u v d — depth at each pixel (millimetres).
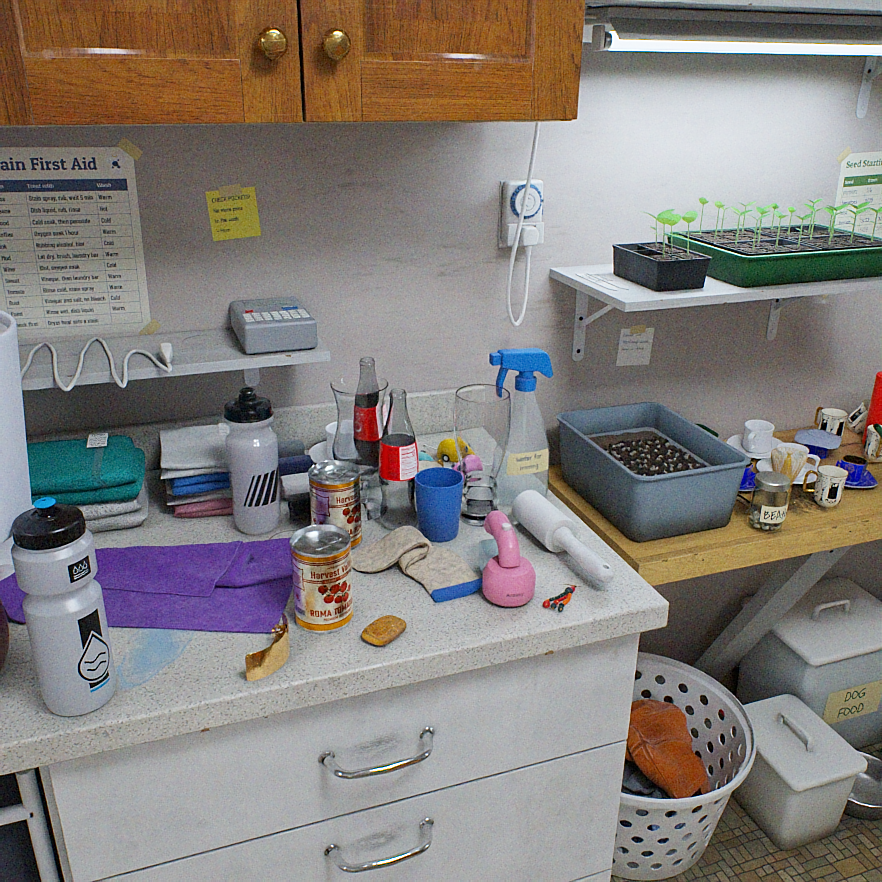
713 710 1895
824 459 1795
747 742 1752
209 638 1040
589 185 1571
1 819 985
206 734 983
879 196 1802
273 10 1005
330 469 1232
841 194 1767
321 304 1485
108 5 949
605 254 1635
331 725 1040
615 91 1521
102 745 913
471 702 1102
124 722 912
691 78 1561
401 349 1567
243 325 1293
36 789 991
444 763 1126
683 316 1749
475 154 1478
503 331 1623
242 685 962
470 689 1093
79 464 1253
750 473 1671
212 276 1406
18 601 1085
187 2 974
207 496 1315
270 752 1024
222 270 1408
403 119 1101
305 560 1013
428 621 1077
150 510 1337
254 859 1078
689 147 1611
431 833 1138
